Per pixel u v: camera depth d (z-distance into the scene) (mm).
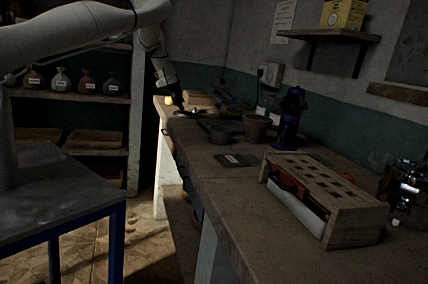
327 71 1145
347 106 1039
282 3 1475
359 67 984
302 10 1314
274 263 448
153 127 2268
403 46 874
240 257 460
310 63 1238
